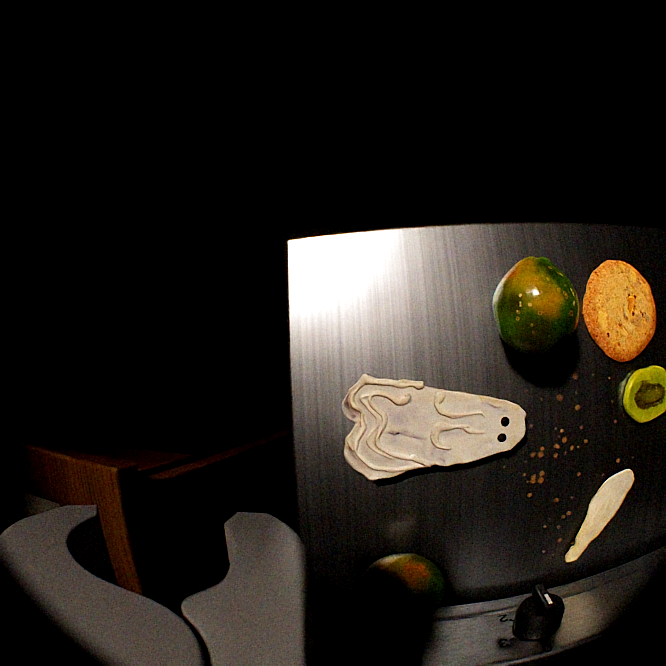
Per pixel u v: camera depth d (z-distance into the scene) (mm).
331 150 1241
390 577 166
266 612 52
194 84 1152
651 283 191
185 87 1158
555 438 196
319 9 845
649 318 184
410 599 152
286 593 59
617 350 188
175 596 253
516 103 1133
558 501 189
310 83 1246
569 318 160
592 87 1072
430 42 1240
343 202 1204
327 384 228
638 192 997
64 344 1388
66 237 1301
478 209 1117
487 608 166
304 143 1266
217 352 1221
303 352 233
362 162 1212
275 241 1232
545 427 199
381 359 223
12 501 254
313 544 216
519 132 1118
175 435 870
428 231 227
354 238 236
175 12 745
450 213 1133
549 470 194
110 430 915
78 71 850
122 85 1033
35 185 1315
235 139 1331
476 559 195
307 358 232
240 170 1302
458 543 199
